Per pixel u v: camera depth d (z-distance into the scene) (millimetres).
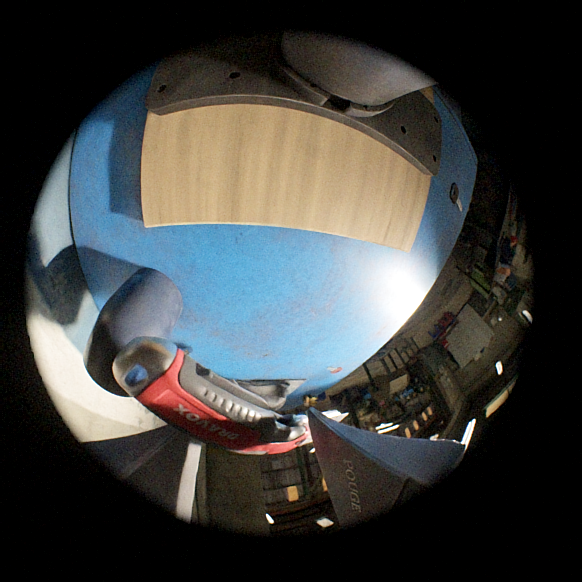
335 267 117
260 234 96
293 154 60
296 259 110
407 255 119
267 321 143
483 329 1738
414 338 2708
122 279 95
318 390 329
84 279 84
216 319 135
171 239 87
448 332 2310
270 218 79
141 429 145
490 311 1677
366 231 88
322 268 117
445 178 68
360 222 84
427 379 2833
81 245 62
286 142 55
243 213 75
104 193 51
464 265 1236
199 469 465
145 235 81
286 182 68
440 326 2624
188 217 71
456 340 2763
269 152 58
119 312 56
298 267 114
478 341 1823
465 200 78
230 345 161
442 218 96
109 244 75
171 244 89
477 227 309
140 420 158
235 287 117
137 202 66
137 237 80
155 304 81
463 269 1287
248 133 50
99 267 82
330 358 213
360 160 61
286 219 80
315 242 103
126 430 97
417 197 73
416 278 140
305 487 2117
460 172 58
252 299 126
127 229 74
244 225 91
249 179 65
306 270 116
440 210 90
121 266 88
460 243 979
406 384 1528
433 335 2731
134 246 83
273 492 3637
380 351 2047
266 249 102
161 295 89
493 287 600
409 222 86
